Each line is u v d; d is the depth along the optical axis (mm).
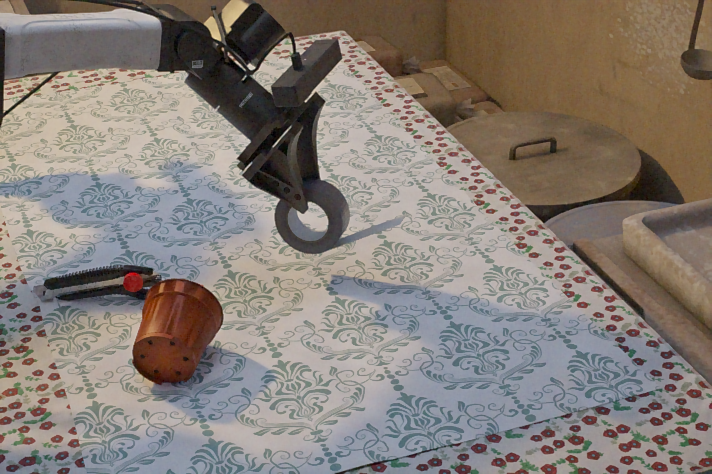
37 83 2170
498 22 3677
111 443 1351
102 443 1352
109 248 1696
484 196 1804
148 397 1418
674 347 1776
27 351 1499
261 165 1535
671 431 1355
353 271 1637
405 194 1810
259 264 1650
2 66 1350
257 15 1526
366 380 1437
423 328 1525
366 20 3920
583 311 1552
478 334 1512
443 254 1669
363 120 2022
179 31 1460
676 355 1472
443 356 1476
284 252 1678
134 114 2053
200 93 1536
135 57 1449
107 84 2161
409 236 1710
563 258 1658
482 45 3804
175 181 1854
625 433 1353
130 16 1448
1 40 1338
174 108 2071
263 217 1758
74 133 1998
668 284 1906
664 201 3039
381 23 3942
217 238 1708
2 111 1370
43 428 1376
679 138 2931
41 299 1586
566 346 1489
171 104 2084
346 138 1968
